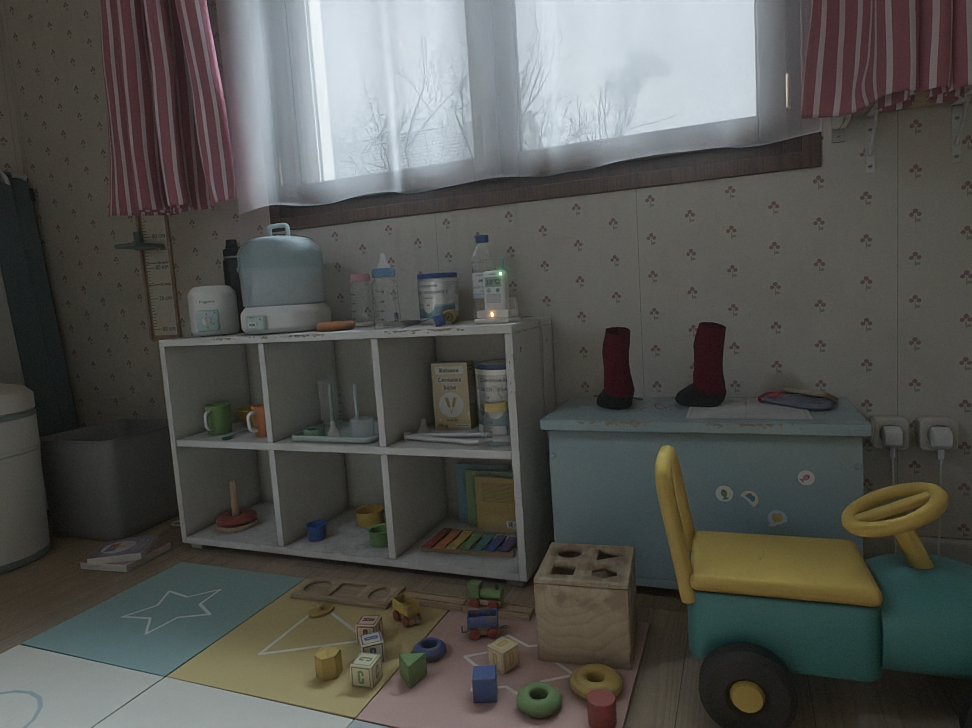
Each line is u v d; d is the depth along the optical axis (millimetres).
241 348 1931
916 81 1034
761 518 1193
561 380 1608
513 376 1320
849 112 1155
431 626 1230
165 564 1641
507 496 1602
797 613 884
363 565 1555
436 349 1708
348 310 1816
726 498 1211
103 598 1465
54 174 2188
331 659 1073
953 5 1016
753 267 1414
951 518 1331
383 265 1757
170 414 1693
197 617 1328
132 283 2114
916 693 959
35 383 2093
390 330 1415
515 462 1342
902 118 1280
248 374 1956
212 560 1647
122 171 1755
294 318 1582
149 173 1709
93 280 2180
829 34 1154
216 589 1455
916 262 1301
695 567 951
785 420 1158
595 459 1297
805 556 963
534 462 1431
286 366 1633
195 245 1995
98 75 2060
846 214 1336
